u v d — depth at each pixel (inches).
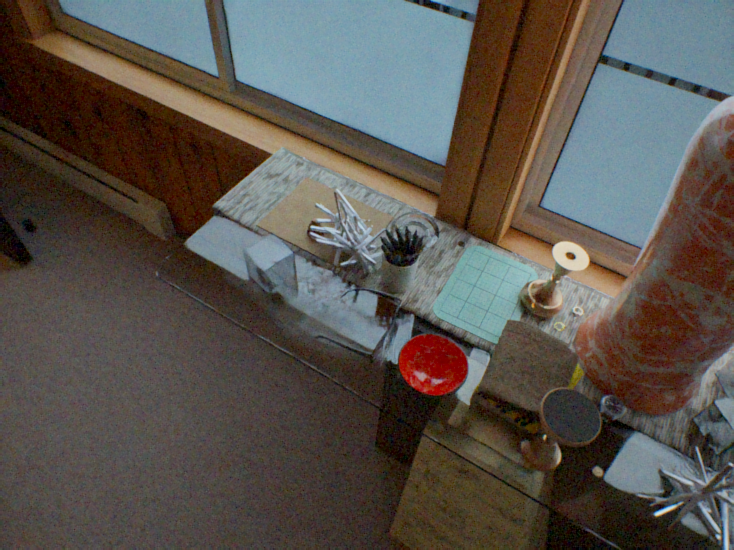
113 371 73.42
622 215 48.75
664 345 35.19
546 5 34.46
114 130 77.91
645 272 34.21
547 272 48.20
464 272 47.64
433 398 38.07
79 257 85.70
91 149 86.31
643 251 34.88
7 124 94.39
